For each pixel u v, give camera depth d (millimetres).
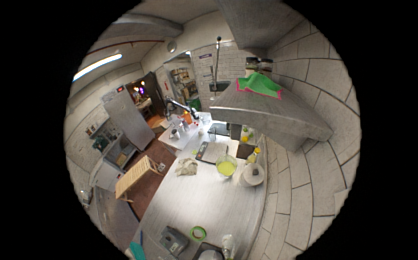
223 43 787
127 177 831
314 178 61
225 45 808
